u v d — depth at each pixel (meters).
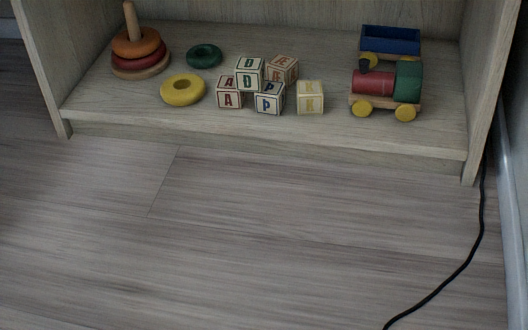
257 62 0.836
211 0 1.064
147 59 0.948
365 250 0.758
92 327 0.689
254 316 0.693
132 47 0.937
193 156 0.915
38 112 1.029
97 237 0.799
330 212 0.812
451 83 0.909
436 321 0.670
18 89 1.092
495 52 0.668
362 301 0.699
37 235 0.806
